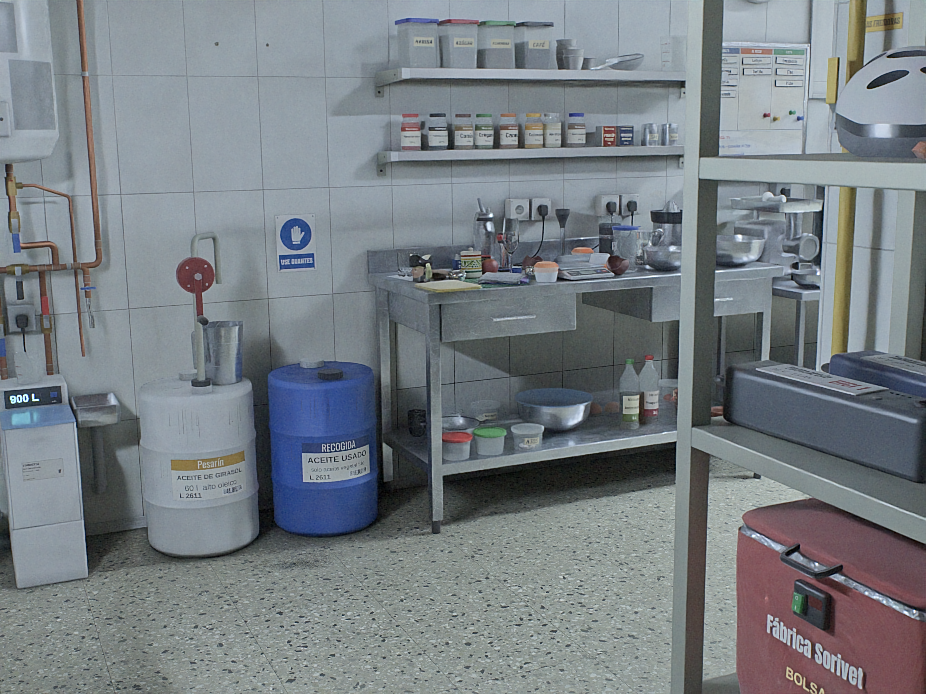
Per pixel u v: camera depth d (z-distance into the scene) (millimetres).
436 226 4327
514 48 4334
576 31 4432
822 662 1453
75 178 3752
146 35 3768
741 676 1622
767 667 1561
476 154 4181
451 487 4433
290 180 4057
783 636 1521
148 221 3875
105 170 3787
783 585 1507
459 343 4455
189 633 3163
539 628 3167
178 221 3917
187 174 3902
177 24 3803
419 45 3944
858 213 1851
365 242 4218
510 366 4569
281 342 4148
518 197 4452
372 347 4303
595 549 3758
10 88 3226
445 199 4323
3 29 3190
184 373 3848
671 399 4752
